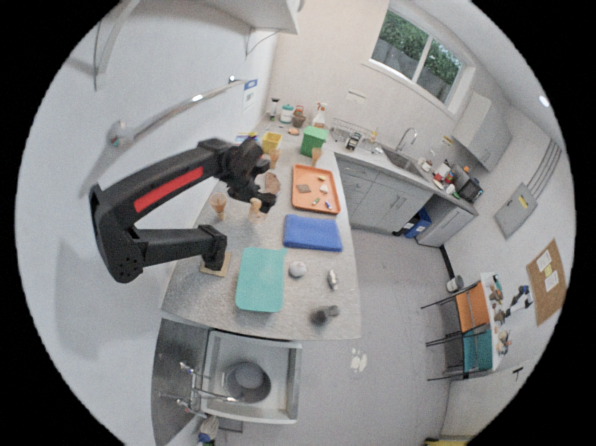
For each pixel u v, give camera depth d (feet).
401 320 4.322
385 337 3.918
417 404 2.211
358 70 3.471
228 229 1.866
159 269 1.202
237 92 2.080
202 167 0.768
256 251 1.456
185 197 1.560
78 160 0.283
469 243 5.076
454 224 5.326
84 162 0.329
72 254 0.297
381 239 6.404
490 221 3.991
